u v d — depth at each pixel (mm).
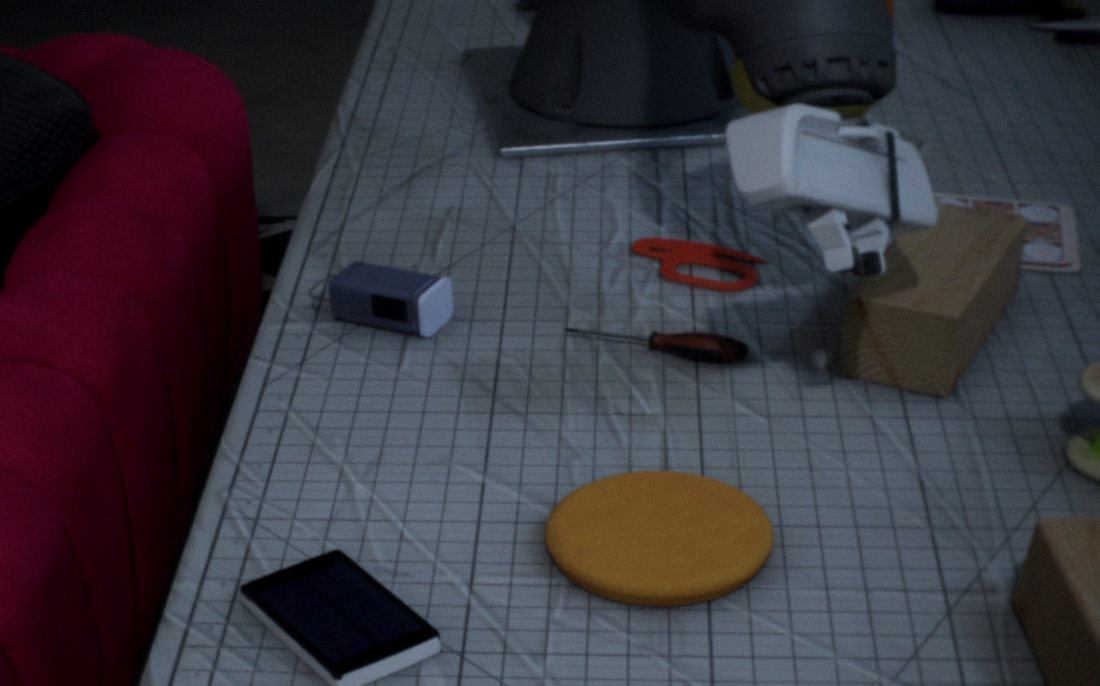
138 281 2237
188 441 2482
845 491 1294
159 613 2561
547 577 1227
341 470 1342
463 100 1911
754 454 1338
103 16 4634
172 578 2628
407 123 1866
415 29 2099
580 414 1392
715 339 1432
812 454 1335
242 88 4161
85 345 2070
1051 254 1569
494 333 1498
